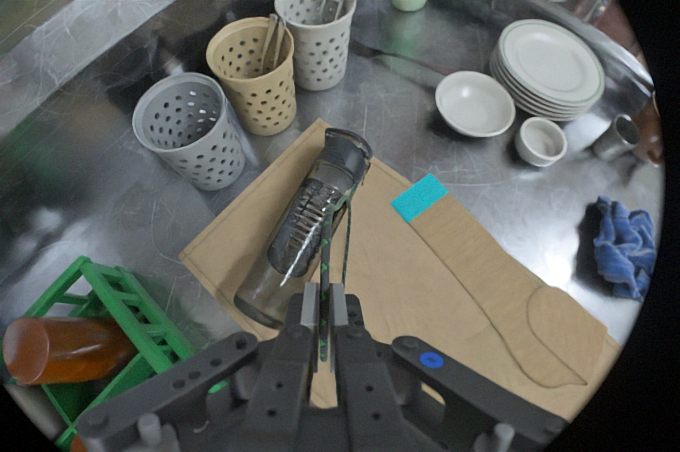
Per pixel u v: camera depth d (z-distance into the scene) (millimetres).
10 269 377
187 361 94
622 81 484
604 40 449
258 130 479
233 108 479
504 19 572
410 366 93
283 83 412
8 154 297
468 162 453
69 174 375
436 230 413
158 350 296
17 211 342
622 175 425
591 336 335
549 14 490
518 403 72
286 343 103
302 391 81
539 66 462
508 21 569
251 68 483
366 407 71
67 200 395
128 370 291
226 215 444
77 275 331
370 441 60
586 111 476
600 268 346
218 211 448
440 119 486
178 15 360
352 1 421
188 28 382
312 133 490
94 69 321
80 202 415
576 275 375
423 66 532
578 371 320
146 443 69
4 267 367
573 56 466
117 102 370
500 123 450
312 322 117
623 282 341
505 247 399
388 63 539
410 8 583
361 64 542
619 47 439
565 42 472
